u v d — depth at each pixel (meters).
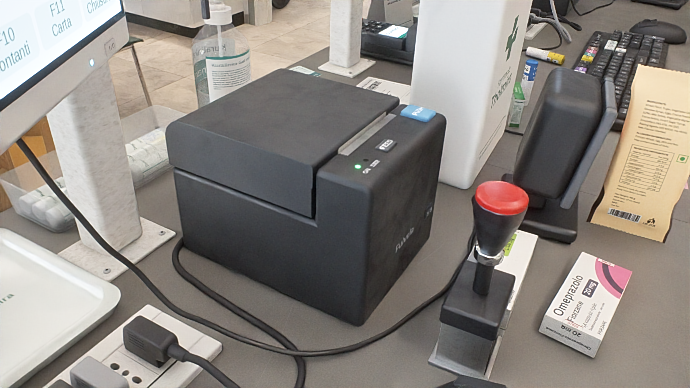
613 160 0.546
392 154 0.421
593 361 0.441
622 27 1.222
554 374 0.429
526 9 0.649
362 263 0.418
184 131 0.451
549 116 0.506
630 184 0.543
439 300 0.491
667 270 0.538
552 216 0.575
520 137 0.761
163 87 3.146
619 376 0.430
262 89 0.508
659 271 0.536
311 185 0.406
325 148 0.418
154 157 0.637
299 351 0.424
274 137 0.430
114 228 0.505
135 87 3.131
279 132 0.438
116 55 3.535
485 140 0.649
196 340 0.431
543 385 0.420
